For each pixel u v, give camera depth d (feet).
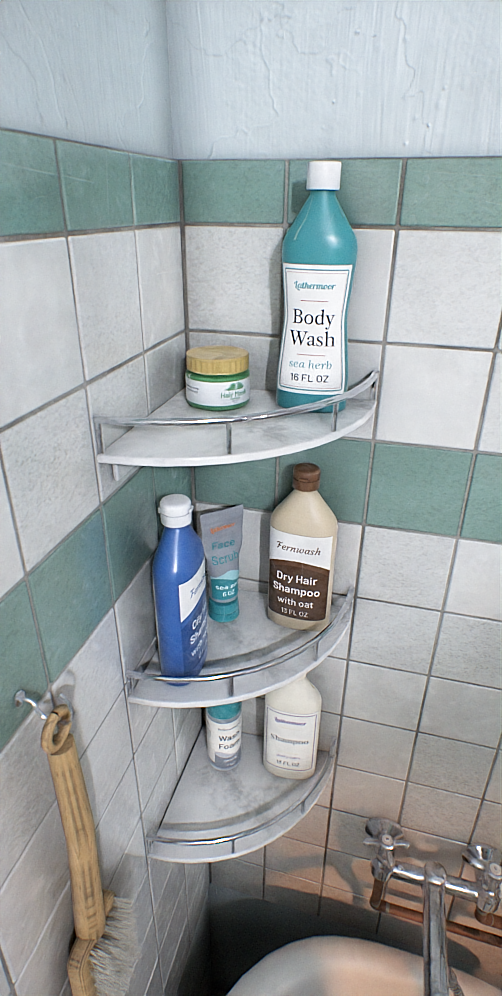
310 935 3.676
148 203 1.650
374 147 1.686
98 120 1.405
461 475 2.025
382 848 2.713
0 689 1.258
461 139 1.622
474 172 1.622
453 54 1.546
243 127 1.754
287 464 2.191
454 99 1.587
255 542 2.389
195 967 3.706
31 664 1.364
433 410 1.951
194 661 1.987
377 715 2.637
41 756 1.460
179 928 3.056
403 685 2.517
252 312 1.968
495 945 2.891
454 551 2.170
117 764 1.950
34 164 1.150
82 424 1.456
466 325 1.803
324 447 2.119
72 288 1.344
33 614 1.358
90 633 1.652
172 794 2.618
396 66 1.589
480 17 1.500
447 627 2.323
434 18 1.525
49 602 1.408
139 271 1.655
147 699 1.952
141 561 1.935
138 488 1.838
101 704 1.766
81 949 1.675
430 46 1.551
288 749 2.595
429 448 2.017
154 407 1.879
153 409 1.873
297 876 3.385
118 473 1.640
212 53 1.691
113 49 1.432
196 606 1.909
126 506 1.768
